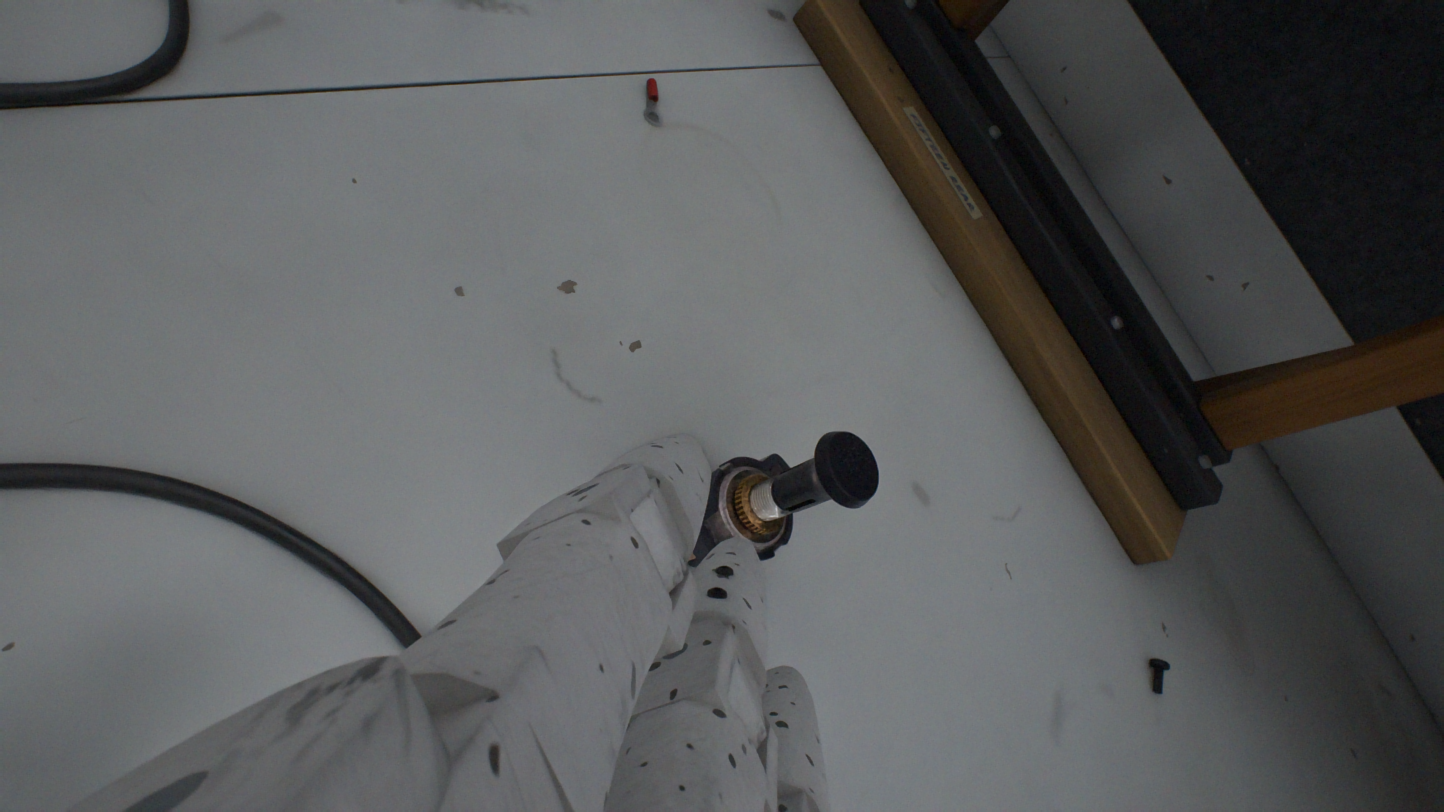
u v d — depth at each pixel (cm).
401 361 16.1
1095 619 28.9
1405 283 43.1
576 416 18.3
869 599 21.8
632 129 24.1
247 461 13.6
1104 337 33.3
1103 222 50.6
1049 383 32.2
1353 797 36.8
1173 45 46.6
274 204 15.9
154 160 14.7
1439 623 47.8
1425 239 41.7
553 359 18.6
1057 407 32.4
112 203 14.0
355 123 17.9
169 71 15.7
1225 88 45.6
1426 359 29.0
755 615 8.3
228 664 12.2
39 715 10.6
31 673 10.8
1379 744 41.9
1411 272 42.7
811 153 30.4
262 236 15.4
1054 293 34.2
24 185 13.2
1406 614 49.0
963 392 29.9
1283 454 50.6
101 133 14.4
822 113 32.4
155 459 12.7
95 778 10.7
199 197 15.0
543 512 6.0
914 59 34.6
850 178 31.5
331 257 16.1
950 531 25.5
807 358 24.7
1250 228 47.1
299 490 13.9
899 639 21.9
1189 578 35.6
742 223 25.6
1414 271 42.6
